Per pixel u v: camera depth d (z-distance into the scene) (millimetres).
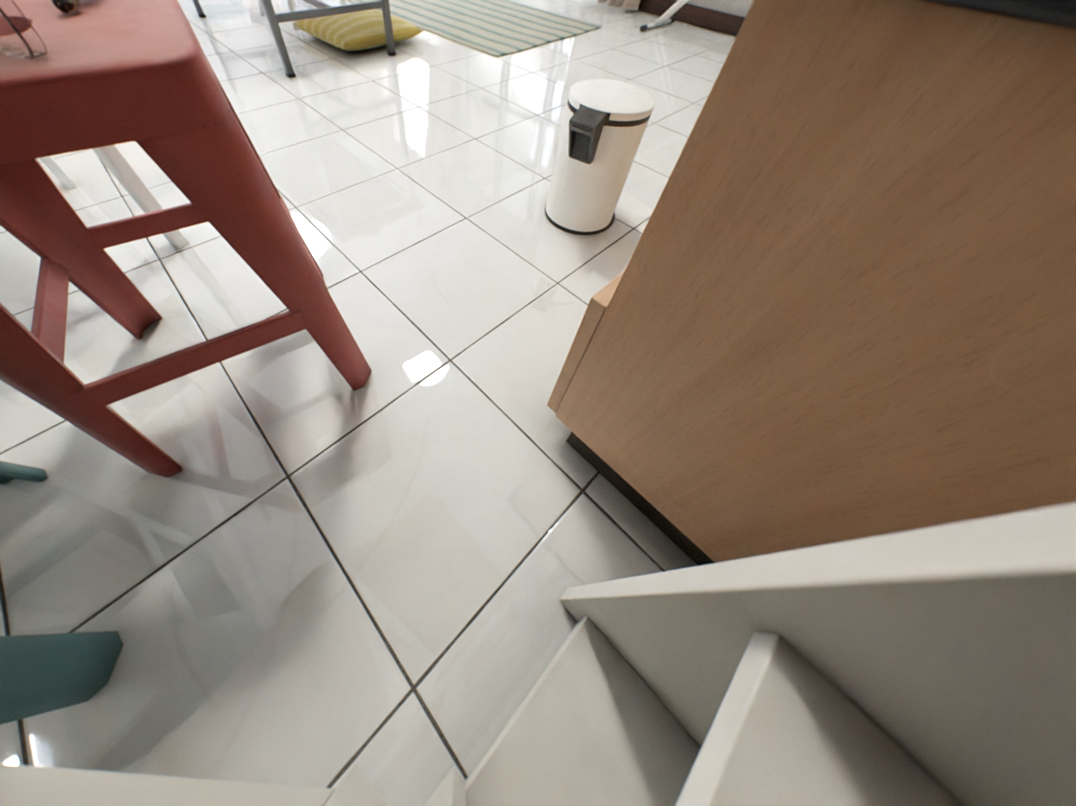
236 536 466
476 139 1154
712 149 206
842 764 126
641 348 329
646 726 329
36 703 326
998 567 79
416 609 430
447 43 1725
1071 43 118
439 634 418
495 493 514
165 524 470
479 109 1292
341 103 1265
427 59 1578
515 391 614
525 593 445
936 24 134
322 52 1565
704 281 251
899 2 137
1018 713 91
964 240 156
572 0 2403
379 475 520
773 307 227
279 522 478
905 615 100
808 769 125
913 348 187
